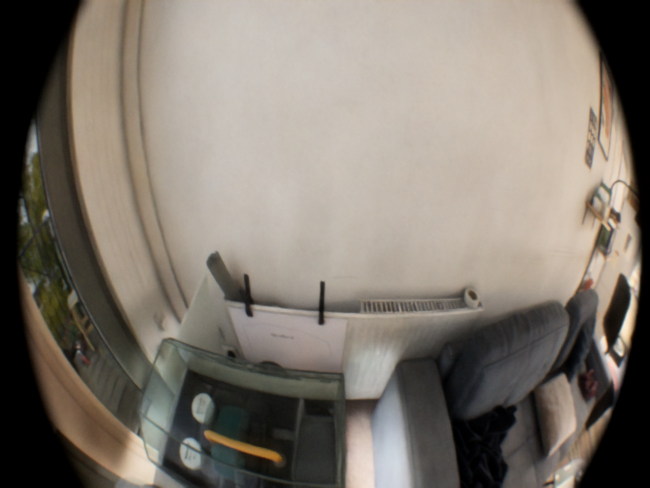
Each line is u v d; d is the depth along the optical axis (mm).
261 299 800
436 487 360
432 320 707
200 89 449
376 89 463
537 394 516
